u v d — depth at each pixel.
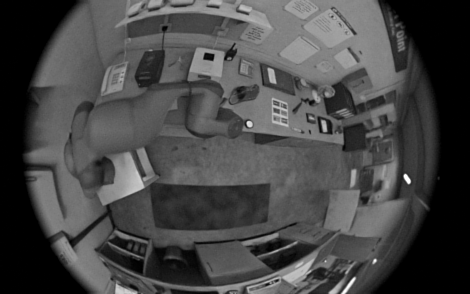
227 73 0.891
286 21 0.522
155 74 0.587
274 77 1.006
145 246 0.923
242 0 0.395
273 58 0.943
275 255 1.082
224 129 0.436
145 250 0.841
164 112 0.275
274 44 0.778
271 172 1.772
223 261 0.915
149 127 0.243
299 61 0.911
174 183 1.371
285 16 0.477
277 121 0.962
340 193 1.885
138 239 0.971
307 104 1.126
